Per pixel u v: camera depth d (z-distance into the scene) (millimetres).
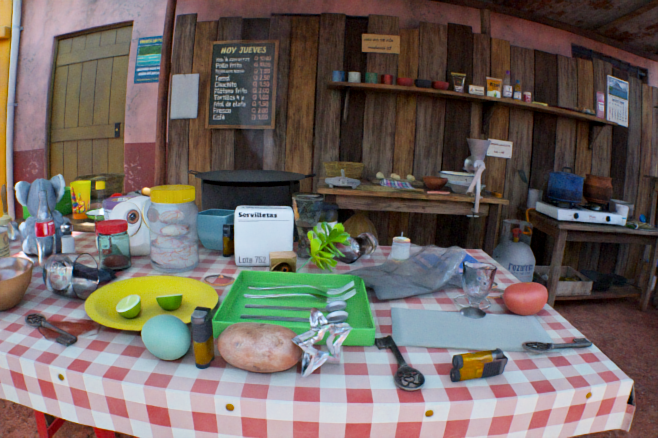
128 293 689
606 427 471
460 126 2813
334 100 2765
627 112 2764
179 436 456
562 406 460
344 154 2851
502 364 494
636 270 2823
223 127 2775
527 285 682
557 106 2589
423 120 2802
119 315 609
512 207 2949
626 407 463
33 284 689
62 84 2964
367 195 2215
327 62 2704
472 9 2837
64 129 3051
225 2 2810
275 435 456
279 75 2720
